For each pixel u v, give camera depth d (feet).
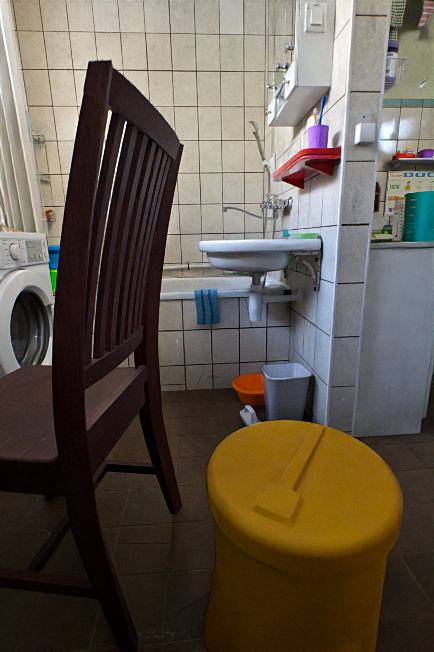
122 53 6.961
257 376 6.051
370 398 4.482
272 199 6.994
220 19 6.937
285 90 4.209
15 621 2.463
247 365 6.128
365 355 4.323
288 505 1.758
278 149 6.364
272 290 5.803
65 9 6.710
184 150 7.491
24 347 5.160
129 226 2.065
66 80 7.006
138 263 2.400
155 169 2.190
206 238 7.992
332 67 3.843
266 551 1.627
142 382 2.885
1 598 2.625
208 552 2.972
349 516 1.719
